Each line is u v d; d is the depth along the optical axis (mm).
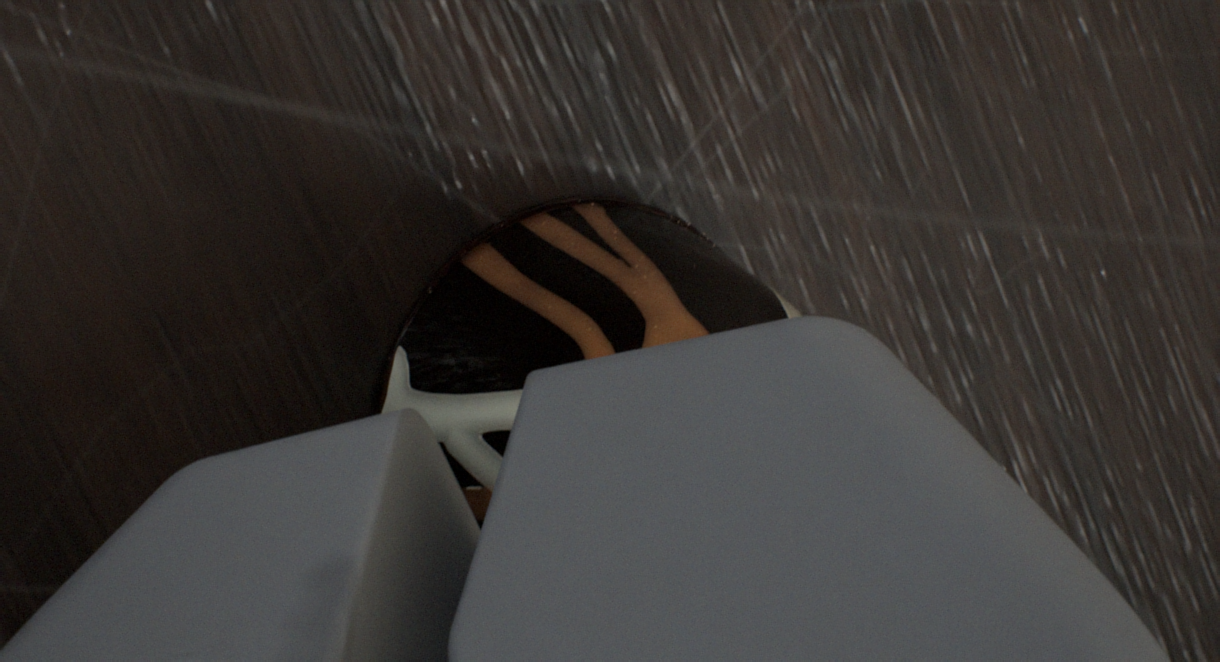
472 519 170
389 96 202
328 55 200
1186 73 228
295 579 150
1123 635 127
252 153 199
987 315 224
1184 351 232
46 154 193
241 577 152
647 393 155
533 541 146
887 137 218
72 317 196
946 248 222
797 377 152
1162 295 230
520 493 150
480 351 198
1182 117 228
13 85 191
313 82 199
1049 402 228
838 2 214
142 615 152
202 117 197
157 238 197
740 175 214
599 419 154
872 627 132
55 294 195
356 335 204
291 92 199
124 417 198
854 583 135
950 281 222
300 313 202
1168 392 232
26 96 192
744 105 213
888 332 221
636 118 210
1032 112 223
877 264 220
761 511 143
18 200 193
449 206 205
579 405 156
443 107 204
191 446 200
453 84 204
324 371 203
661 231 205
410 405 202
